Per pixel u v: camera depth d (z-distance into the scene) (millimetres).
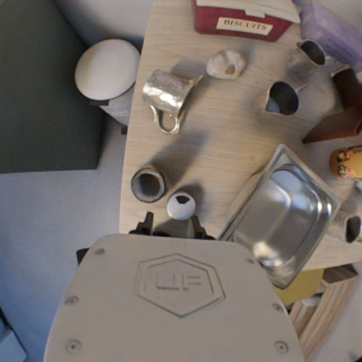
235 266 87
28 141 455
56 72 512
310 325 705
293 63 291
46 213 1046
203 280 75
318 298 828
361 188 327
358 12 209
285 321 52
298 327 921
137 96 307
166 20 298
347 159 273
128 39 622
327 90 319
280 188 324
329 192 228
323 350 693
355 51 247
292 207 318
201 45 305
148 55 303
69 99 641
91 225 1063
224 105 314
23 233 1047
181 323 50
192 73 308
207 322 52
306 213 279
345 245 345
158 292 65
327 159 329
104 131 1032
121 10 449
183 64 306
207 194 323
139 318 51
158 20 298
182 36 302
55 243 1061
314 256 342
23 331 1104
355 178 267
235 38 306
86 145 871
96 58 512
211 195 323
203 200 323
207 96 312
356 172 254
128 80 540
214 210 325
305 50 284
